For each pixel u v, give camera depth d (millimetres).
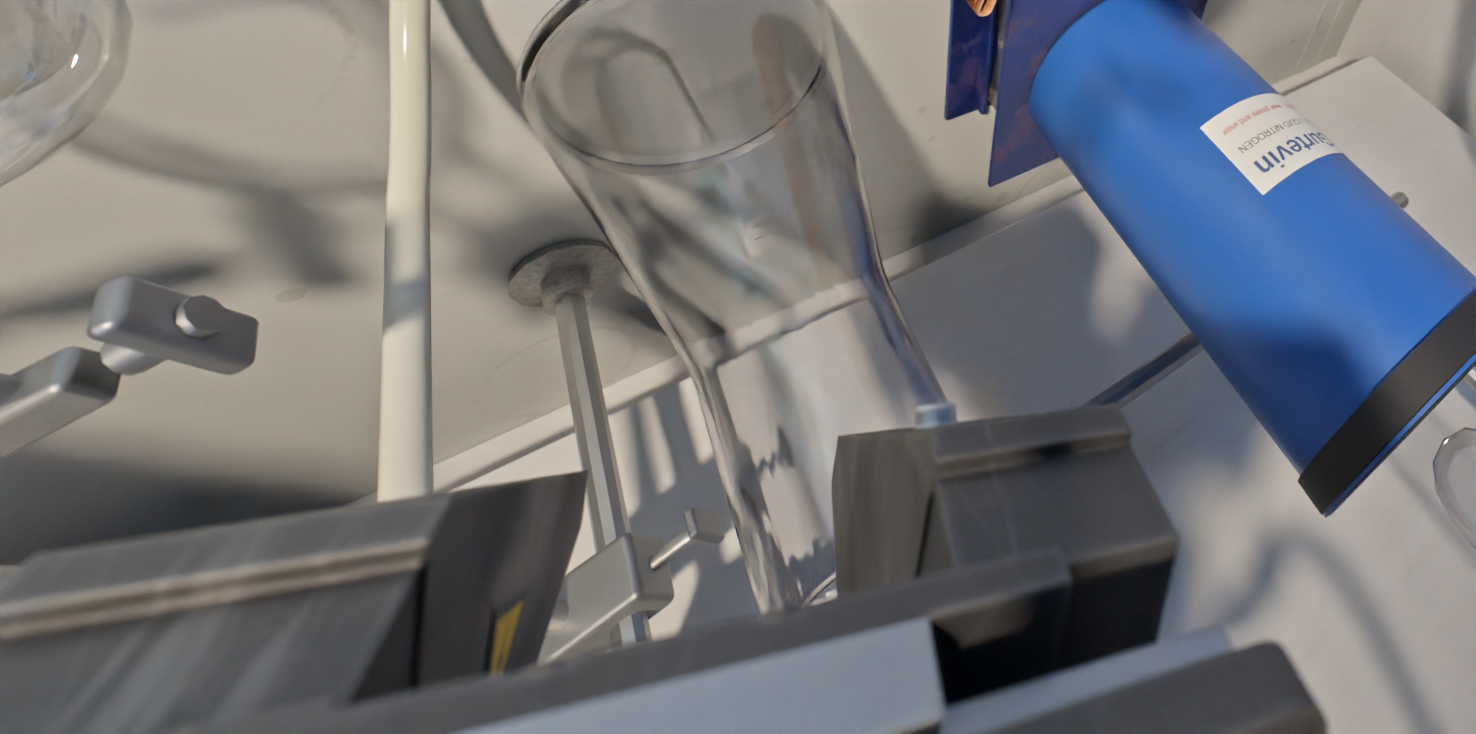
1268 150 337
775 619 61
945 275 480
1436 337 278
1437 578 400
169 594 57
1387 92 725
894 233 527
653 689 55
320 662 55
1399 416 266
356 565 61
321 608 59
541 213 347
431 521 65
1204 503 406
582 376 333
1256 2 657
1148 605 81
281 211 280
